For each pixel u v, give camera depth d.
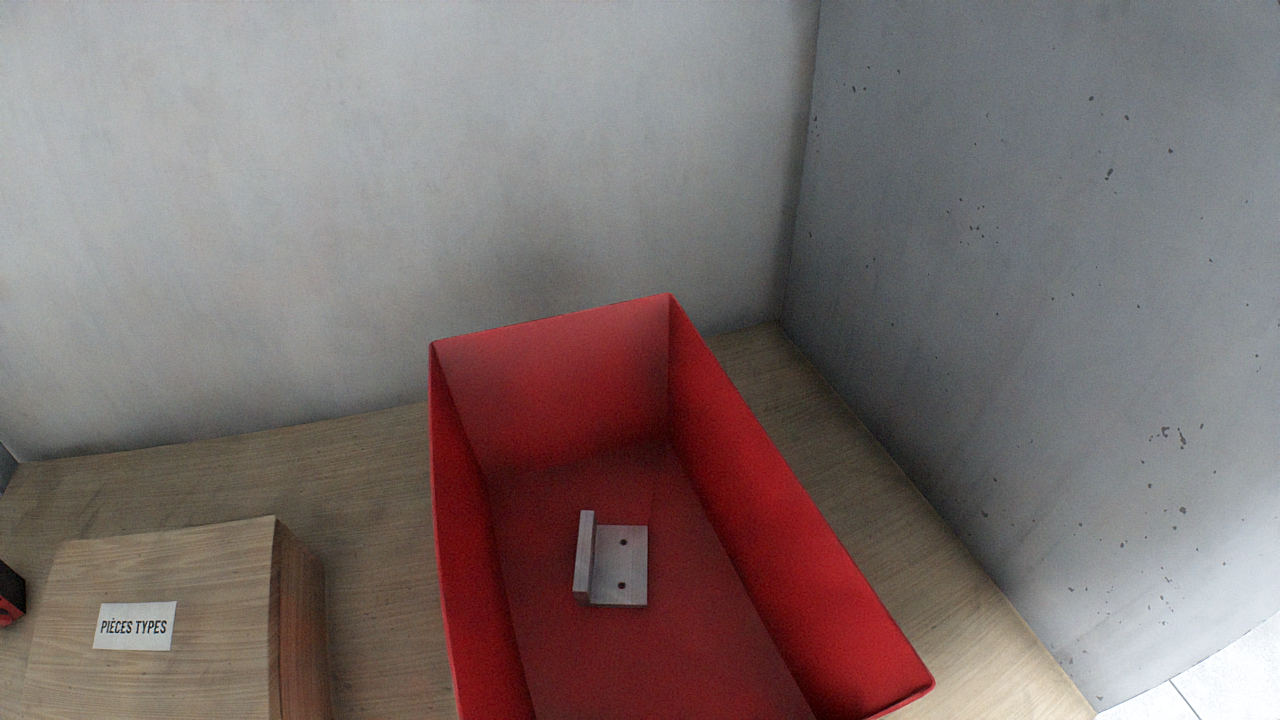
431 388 0.333
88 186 0.317
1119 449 0.249
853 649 0.229
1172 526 0.202
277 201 0.431
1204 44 0.158
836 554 0.239
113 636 0.179
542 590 0.383
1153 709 0.295
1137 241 0.229
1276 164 0.134
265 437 0.497
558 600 0.376
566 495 0.472
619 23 0.477
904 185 0.429
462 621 0.218
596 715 0.291
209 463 0.446
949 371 0.411
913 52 0.379
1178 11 0.167
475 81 0.456
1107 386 0.259
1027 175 0.303
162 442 0.489
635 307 0.431
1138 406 0.235
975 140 0.342
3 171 0.246
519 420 0.451
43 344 0.345
